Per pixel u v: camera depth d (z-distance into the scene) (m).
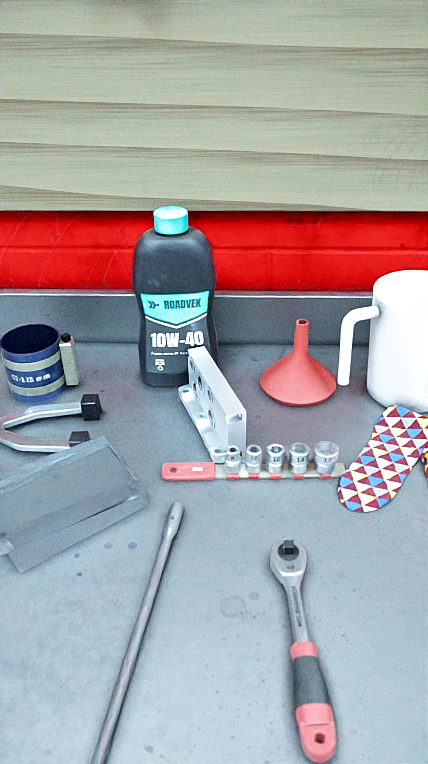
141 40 0.723
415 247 0.867
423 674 0.529
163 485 0.711
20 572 0.618
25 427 0.798
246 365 0.901
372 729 0.494
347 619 0.572
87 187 0.824
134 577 0.612
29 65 0.743
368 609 0.580
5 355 0.807
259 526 0.661
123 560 0.629
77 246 0.889
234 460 0.706
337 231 0.859
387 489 0.698
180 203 0.830
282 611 0.579
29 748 0.486
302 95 0.748
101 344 0.952
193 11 0.704
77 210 0.842
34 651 0.551
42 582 0.609
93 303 0.917
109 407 0.828
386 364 0.779
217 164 0.799
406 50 0.716
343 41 0.714
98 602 0.590
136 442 0.771
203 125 0.773
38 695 0.520
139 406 0.829
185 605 0.586
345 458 0.742
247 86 0.745
